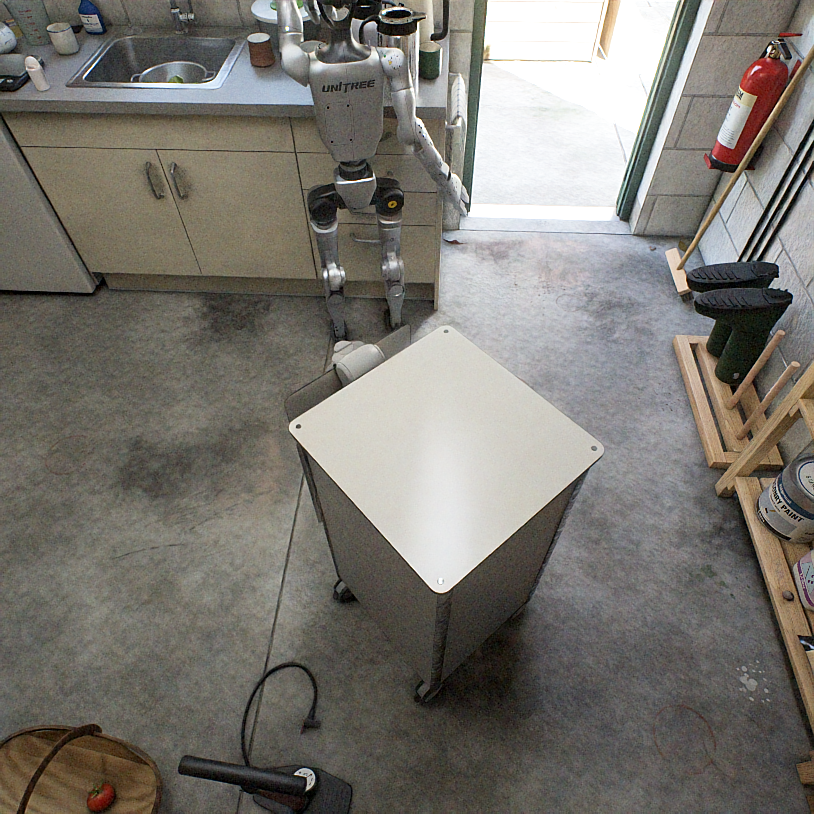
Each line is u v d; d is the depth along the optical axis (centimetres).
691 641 173.6
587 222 298.7
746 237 240.4
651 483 206.1
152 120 200.1
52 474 211.4
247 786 98.5
